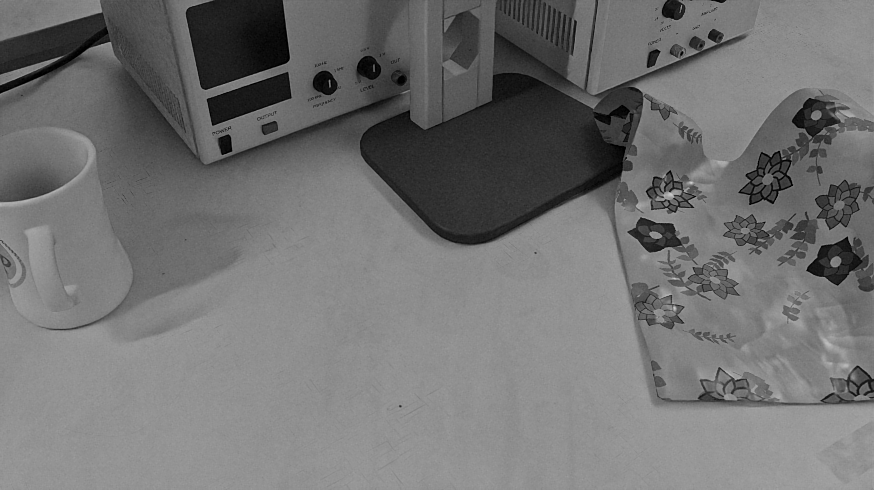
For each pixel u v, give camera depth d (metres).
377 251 0.682
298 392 0.579
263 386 0.582
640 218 0.707
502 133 0.778
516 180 0.727
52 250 0.548
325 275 0.662
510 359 0.600
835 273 0.632
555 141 0.769
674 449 0.545
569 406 0.570
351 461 0.538
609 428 0.557
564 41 0.836
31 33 0.950
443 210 0.698
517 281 0.657
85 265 0.596
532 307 0.637
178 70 0.699
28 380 0.586
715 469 0.534
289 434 0.553
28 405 0.570
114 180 0.750
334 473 0.532
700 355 0.589
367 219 0.711
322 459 0.539
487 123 0.790
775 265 0.657
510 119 0.795
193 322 0.626
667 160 0.722
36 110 0.833
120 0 0.774
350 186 0.744
